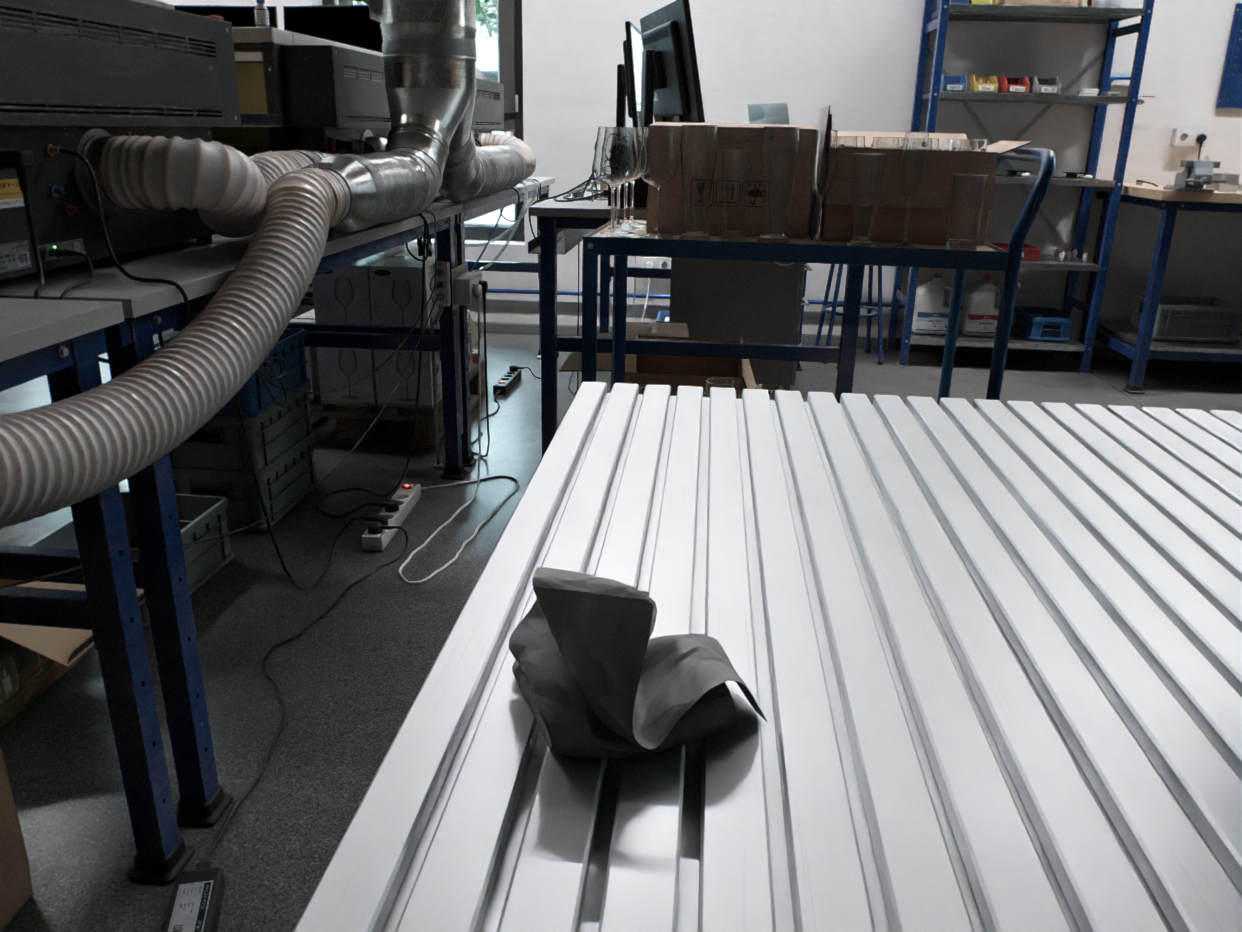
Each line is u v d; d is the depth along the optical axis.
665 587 0.592
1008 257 1.881
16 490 0.868
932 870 0.366
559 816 0.392
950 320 2.401
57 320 1.070
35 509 0.910
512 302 5.129
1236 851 0.377
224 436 2.510
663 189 2.090
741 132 2.027
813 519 0.701
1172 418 0.978
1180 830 0.389
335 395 3.278
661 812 0.396
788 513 0.711
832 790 0.411
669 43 2.571
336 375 3.253
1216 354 4.242
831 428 0.919
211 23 1.640
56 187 1.325
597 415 0.988
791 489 0.794
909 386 4.265
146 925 1.314
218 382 1.232
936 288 4.619
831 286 4.937
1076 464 0.833
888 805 0.402
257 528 2.584
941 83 4.280
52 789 1.579
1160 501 0.750
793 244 1.930
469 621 0.547
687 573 0.612
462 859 0.368
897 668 0.529
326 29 4.486
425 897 0.349
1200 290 4.762
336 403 3.287
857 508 0.724
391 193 1.910
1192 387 4.364
